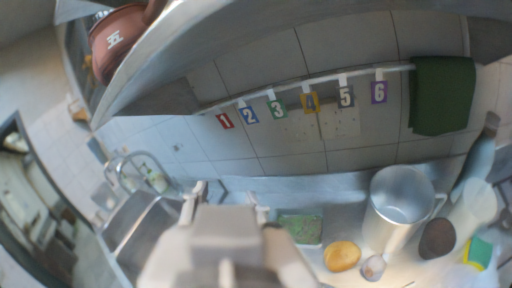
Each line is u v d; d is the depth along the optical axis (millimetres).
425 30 146
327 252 276
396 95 251
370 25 200
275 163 482
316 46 266
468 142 187
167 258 59
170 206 806
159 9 169
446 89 135
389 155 331
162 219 765
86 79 679
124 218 845
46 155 635
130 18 161
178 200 700
